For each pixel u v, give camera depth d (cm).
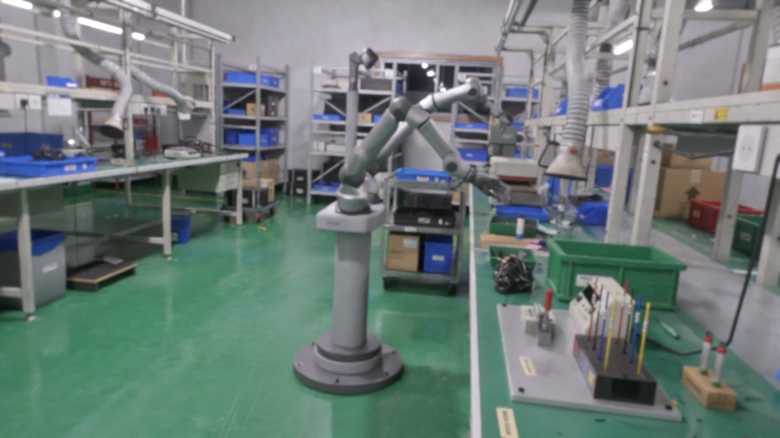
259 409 225.5
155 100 457.6
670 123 143.6
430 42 814.6
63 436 201.0
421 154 846.0
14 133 415.1
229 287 380.2
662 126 156.0
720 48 764.7
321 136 782.2
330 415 223.9
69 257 432.6
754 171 97.8
